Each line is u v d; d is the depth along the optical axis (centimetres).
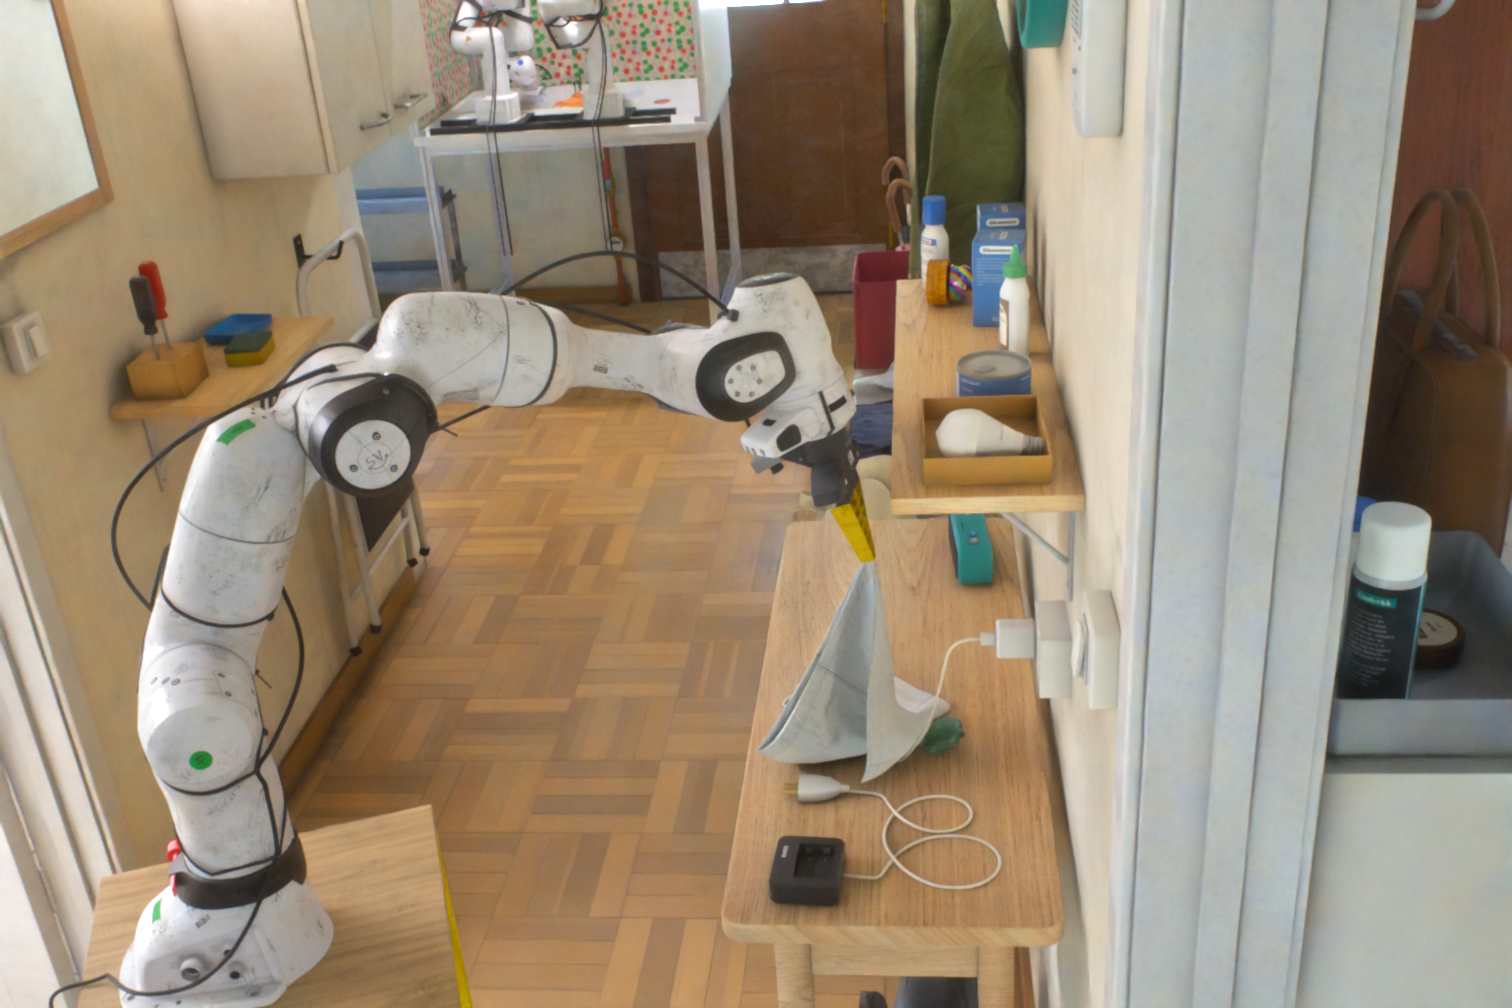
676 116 471.3
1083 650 122.5
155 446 258.4
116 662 245.4
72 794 236.3
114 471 245.9
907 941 153.1
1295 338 93.0
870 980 249.1
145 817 253.5
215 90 274.2
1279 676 103.8
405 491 356.8
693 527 408.5
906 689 190.6
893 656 200.0
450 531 416.5
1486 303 135.4
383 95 303.2
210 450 137.2
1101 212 126.8
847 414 162.3
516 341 142.4
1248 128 87.7
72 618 233.0
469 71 534.6
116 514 136.7
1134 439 100.3
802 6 541.3
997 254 185.0
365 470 134.9
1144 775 108.6
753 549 394.2
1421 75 150.4
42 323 222.6
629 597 374.9
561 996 250.5
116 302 247.6
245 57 271.0
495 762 313.6
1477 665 125.9
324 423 134.0
